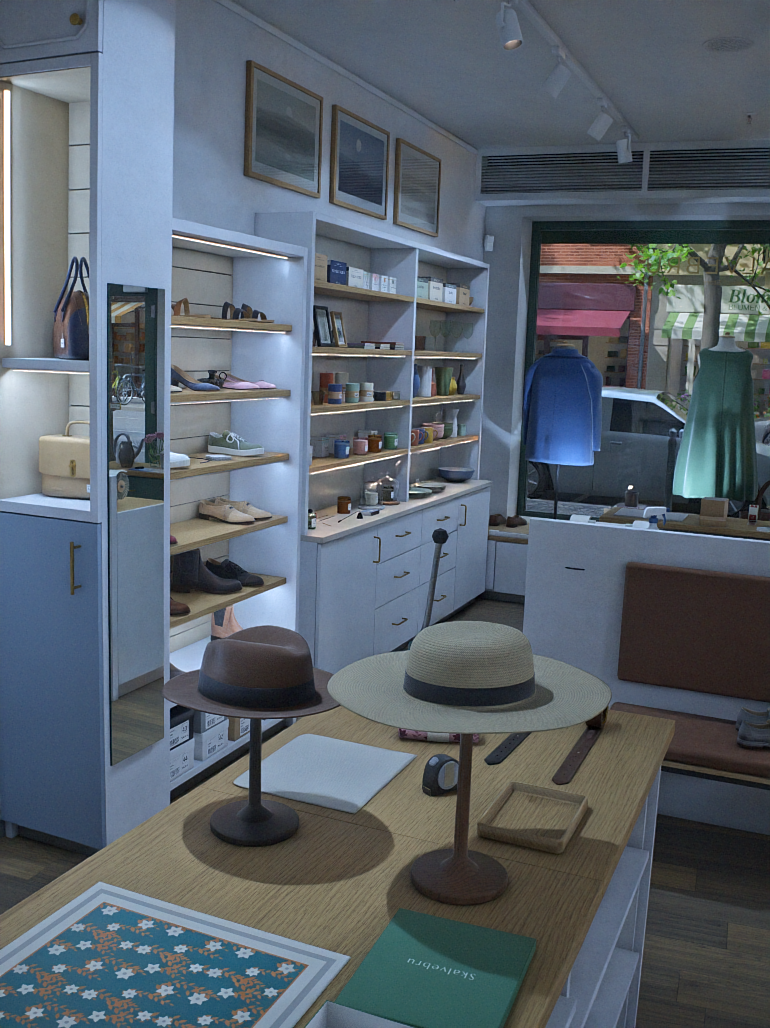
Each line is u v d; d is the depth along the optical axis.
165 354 3.371
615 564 3.833
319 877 1.551
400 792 1.867
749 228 7.127
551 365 7.176
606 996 2.167
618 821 1.776
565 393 7.116
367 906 1.474
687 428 6.867
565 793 1.833
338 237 5.276
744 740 3.381
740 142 6.586
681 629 3.719
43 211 3.348
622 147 6.239
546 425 7.218
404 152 6.063
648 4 4.133
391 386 5.846
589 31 4.526
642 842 2.301
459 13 4.361
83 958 1.313
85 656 3.224
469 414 7.015
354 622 5.150
